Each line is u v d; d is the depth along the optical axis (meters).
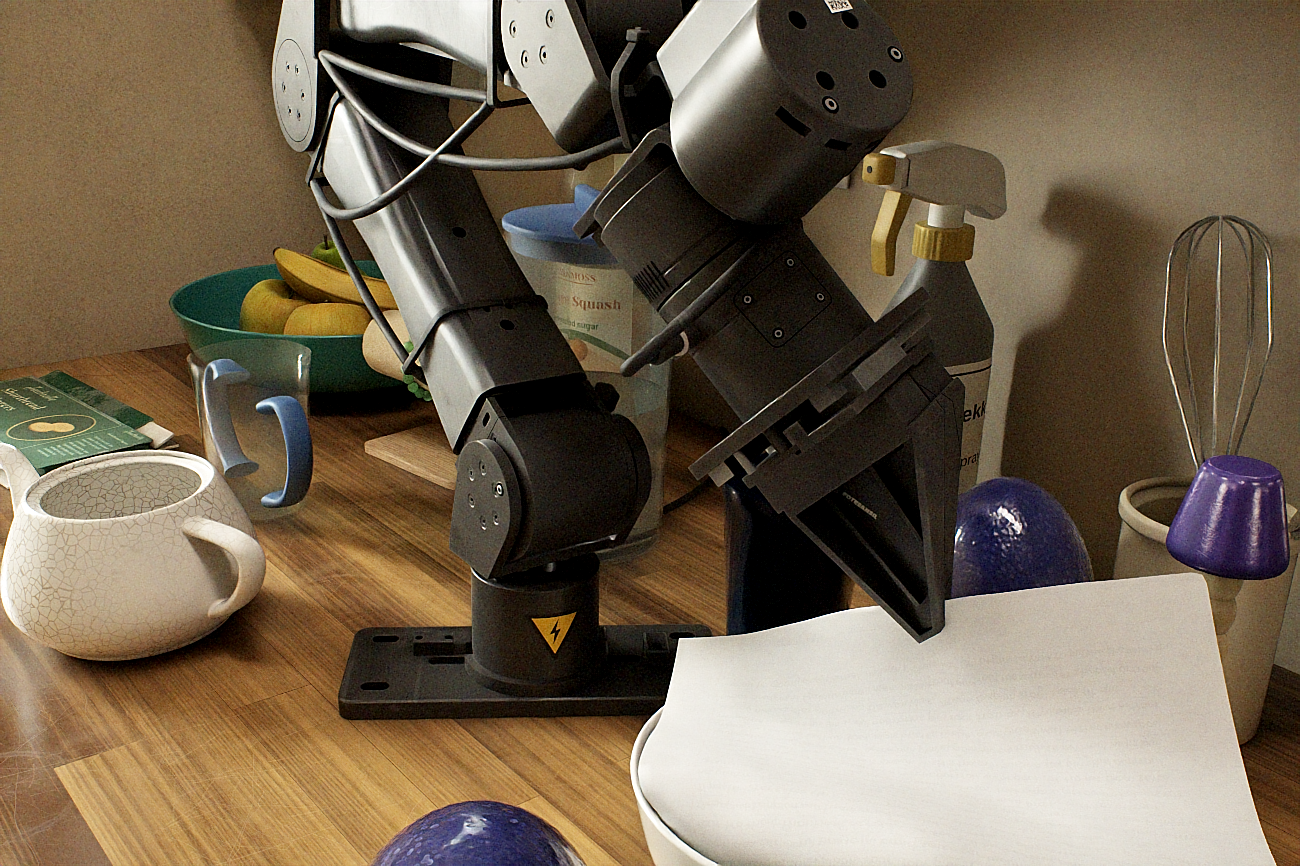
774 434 0.446
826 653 0.521
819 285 0.459
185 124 1.148
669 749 0.466
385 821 0.543
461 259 0.626
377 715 0.615
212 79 1.151
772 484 0.479
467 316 0.607
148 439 0.927
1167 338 0.710
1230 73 0.655
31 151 1.074
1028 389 0.788
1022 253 0.773
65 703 0.620
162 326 1.187
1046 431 0.784
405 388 1.097
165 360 1.149
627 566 0.784
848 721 0.502
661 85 0.462
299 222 1.242
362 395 1.075
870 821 0.423
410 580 0.756
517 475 0.571
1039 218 0.759
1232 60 0.653
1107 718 0.476
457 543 0.617
